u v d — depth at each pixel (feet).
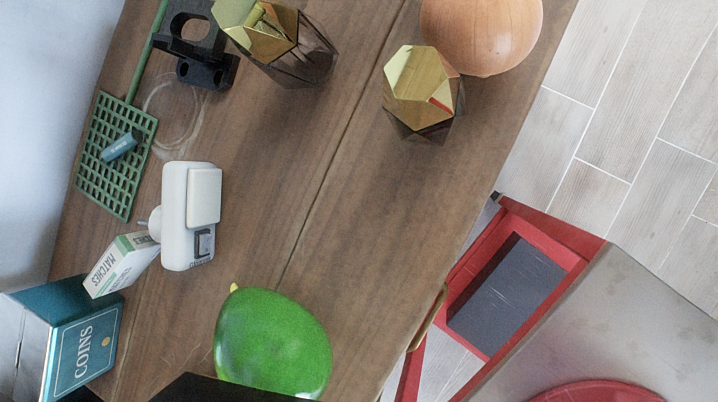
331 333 1.037
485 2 0.636
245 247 1.083
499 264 2.669
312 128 1.005
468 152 0.912
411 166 0.949
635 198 3.297
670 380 1.016
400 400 1.811
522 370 1.127
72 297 1.099
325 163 1.003
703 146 3.107
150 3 1.114
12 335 0.986
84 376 1.129
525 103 0.869
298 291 1.051
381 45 0.945
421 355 2.358
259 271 1.077
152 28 1.087
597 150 3.357
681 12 3.067
